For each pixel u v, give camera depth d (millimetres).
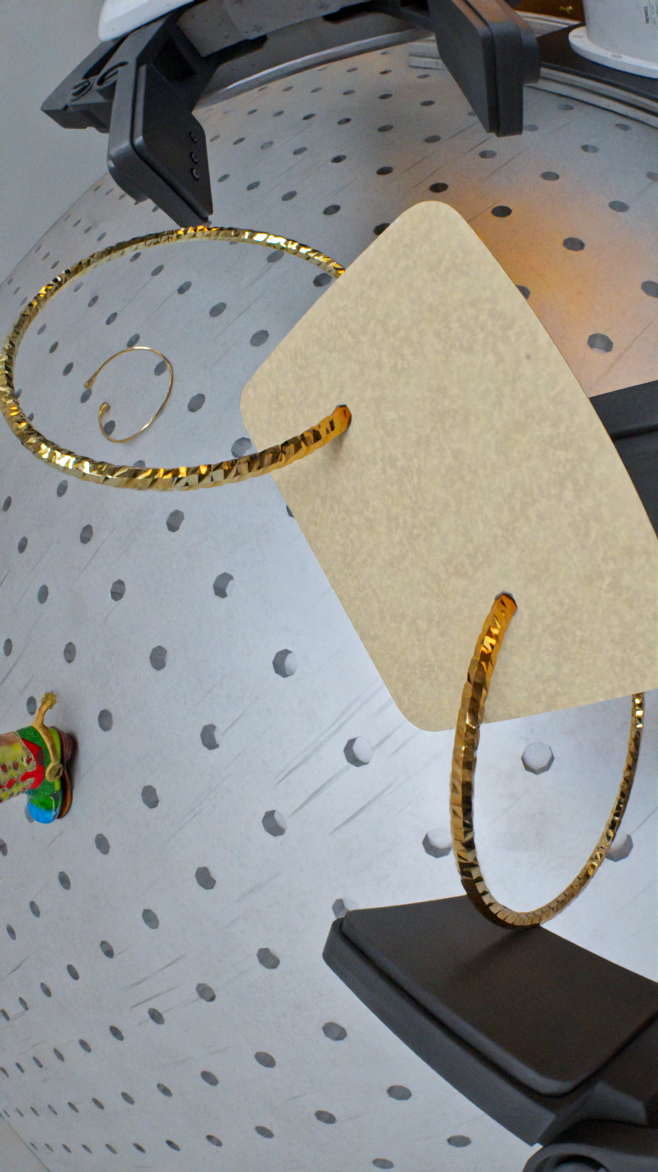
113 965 218
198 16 65
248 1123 170
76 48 256
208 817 213
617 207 200
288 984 184
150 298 305
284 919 191
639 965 136
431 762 185
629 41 144
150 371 285
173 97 72
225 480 55
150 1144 183
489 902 51
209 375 264
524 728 175
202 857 211
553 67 191
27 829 257
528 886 161
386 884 180
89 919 229
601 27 147
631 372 181
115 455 280
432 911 61
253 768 210
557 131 217
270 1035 180
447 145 244
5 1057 242
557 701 56
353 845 188
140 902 218
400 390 54
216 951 199
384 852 183
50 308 366
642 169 191
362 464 62
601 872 152
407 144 256
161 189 73
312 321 58
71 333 337
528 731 174
